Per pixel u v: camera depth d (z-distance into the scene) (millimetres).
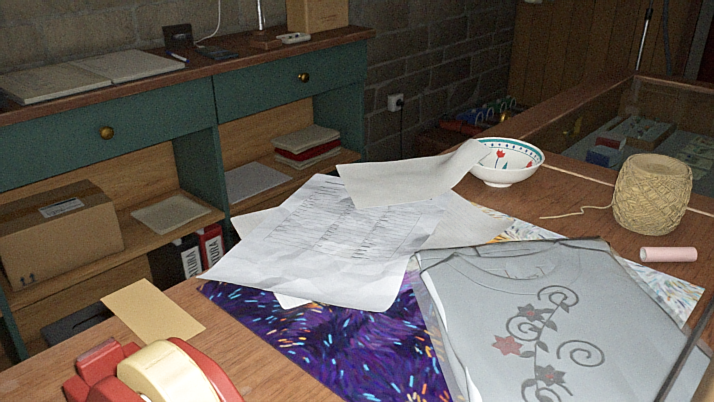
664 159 674
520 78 3381
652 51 2815
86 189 1548
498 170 731
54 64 1475
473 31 2974
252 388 458
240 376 470
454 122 2902
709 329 515
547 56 3213
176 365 336
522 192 768
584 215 710
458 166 764
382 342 501
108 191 1727
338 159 2115
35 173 1273
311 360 482
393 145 2770
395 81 2621
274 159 2121
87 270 1475
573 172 825
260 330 517
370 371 470
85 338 512
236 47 1687
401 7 2480
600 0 2901
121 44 1615
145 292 573
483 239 646
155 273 1889
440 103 2962
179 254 1689
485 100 3311
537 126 999
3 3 1361
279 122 2160
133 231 1654
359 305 536
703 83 1241
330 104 2185
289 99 1778
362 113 2093
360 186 783
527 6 3188
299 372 473
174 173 1884
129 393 337
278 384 461
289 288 567
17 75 1380
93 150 1358
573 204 736
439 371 469
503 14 3151
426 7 2613
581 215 710
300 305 549
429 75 2807
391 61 2553
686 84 1236
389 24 2457
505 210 723
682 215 656
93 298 1805
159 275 1868
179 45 1676
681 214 652
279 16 2005
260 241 655
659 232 658
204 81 1527
